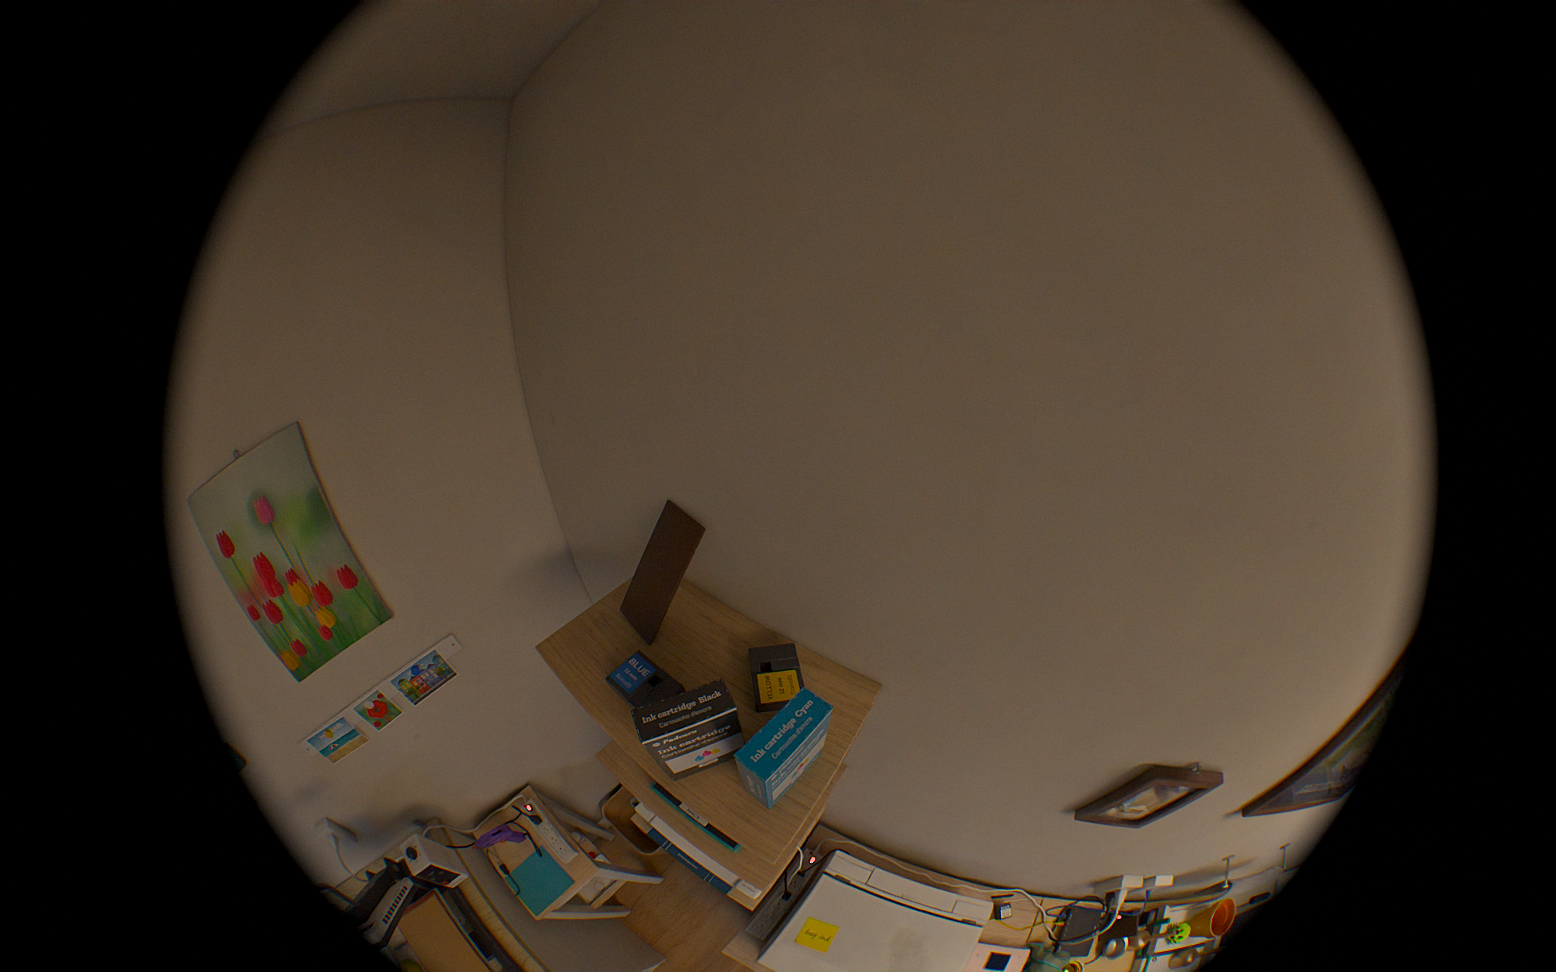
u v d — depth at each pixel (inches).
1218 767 5.37
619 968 11.74
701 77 7.44
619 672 12.63
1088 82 3.34
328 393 9.80
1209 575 5.55
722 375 11.81
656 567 15.58
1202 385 4.74
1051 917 13.11
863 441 10.03
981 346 7.42
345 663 10.69
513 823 20.86
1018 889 17.88
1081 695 8.86
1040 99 4.19
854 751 17.83
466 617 21.56
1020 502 8.23
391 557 15.45
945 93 5.15
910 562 10.72
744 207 8.94
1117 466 6.54
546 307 17.00
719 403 12.37
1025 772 11.50
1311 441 2.88
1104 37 2.34
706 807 8.86
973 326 7.34
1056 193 5.12
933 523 9.81
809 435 10.91
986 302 6.97
